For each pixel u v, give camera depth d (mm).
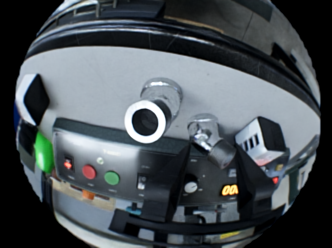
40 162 276
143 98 112
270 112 142
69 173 171
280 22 498
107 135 180
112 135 181
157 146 184
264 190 75
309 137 200
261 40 709
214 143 132
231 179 195
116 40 91
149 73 116
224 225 68
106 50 97
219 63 102
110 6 221
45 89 132
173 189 101
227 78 113
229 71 107
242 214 88
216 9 614
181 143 192
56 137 167
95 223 576
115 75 118
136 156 180
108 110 160
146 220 82
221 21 676
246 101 132
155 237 516
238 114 150
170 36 89
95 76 119
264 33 655
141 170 181
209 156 132
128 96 139
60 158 169
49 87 129
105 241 493
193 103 142
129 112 84
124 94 137
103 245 453
